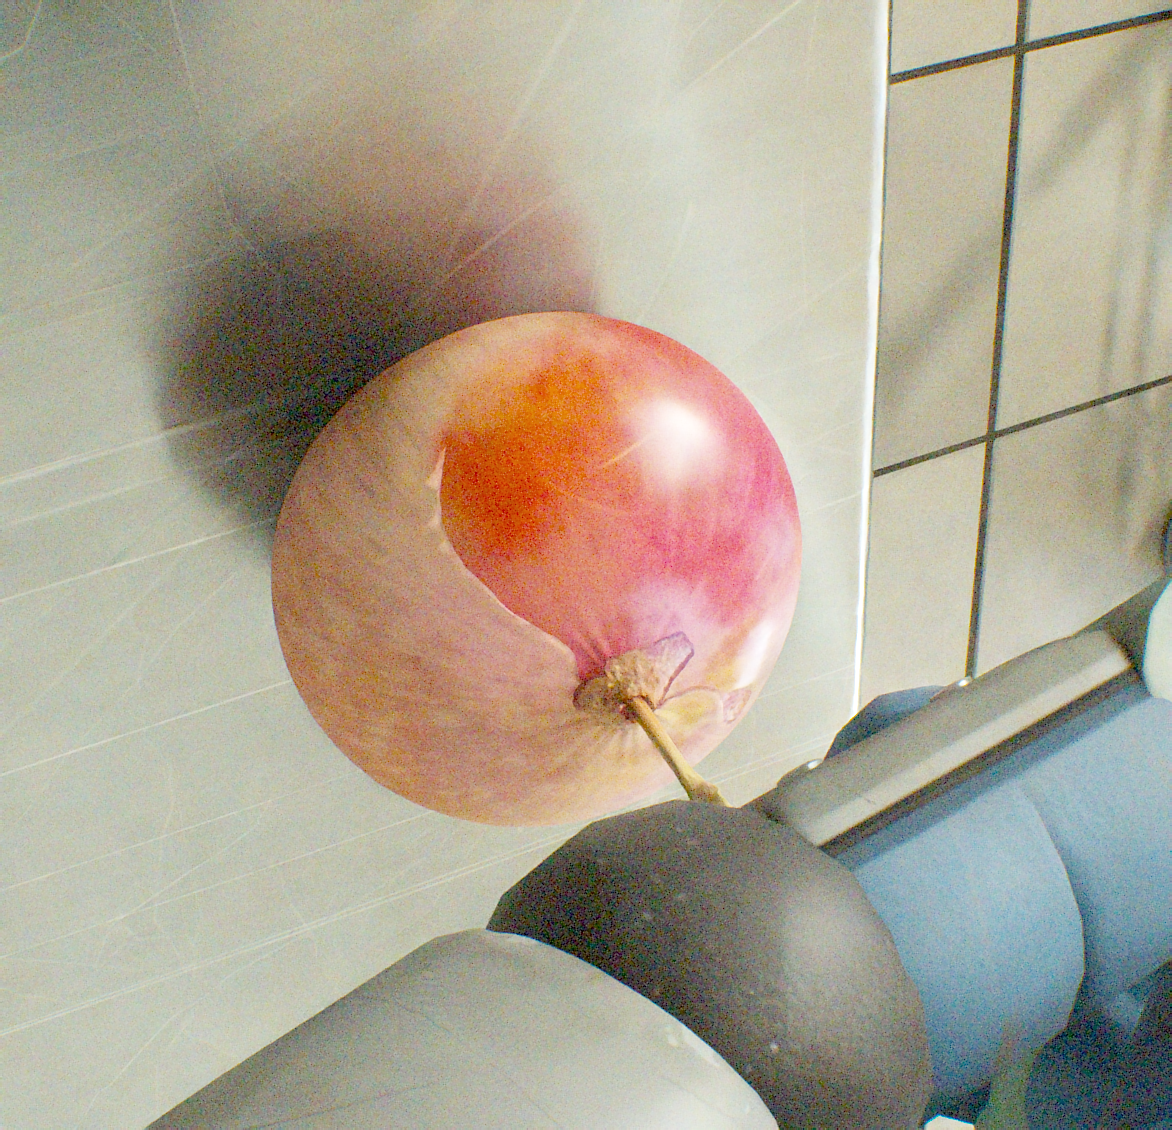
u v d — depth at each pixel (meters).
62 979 0.248
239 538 0.225
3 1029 0.249
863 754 0.094
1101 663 0.098
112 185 0.197
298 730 0.242
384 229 0.212
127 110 0.194
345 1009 0.084
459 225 0.215
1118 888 0.093
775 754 0.278
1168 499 1.732
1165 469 1.710
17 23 0.185
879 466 1.577
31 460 0.209
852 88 0.225
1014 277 1.530
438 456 0.196
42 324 0.202
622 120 0.216
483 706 0.200
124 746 0.234
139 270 0.203
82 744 0.231
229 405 0.216
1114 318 1.594
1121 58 1.459
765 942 0.085
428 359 0.204
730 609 0.204
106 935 0.248
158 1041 0.260
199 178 0.200
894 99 1.400
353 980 0.269
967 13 1.386
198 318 0.209
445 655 0.198
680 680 0.203
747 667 0.209
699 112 0.219
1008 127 1.452
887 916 0.089
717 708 0.208
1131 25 1.449
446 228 0.215
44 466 0.210
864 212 0.235
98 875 0.242
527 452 0.196
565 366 0.200
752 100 0.221
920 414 1.565
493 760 0.203
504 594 0.196
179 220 0.202
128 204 0.199
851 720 0.148
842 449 0.253
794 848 0.089
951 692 0.101
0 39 0.185
